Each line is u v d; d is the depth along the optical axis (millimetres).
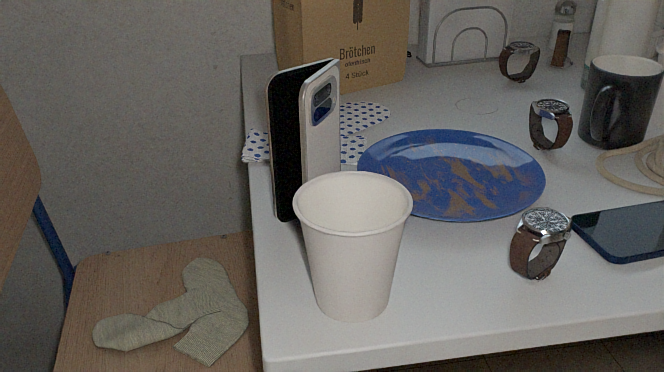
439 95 866
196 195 1195
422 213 566
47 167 1114
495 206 590
